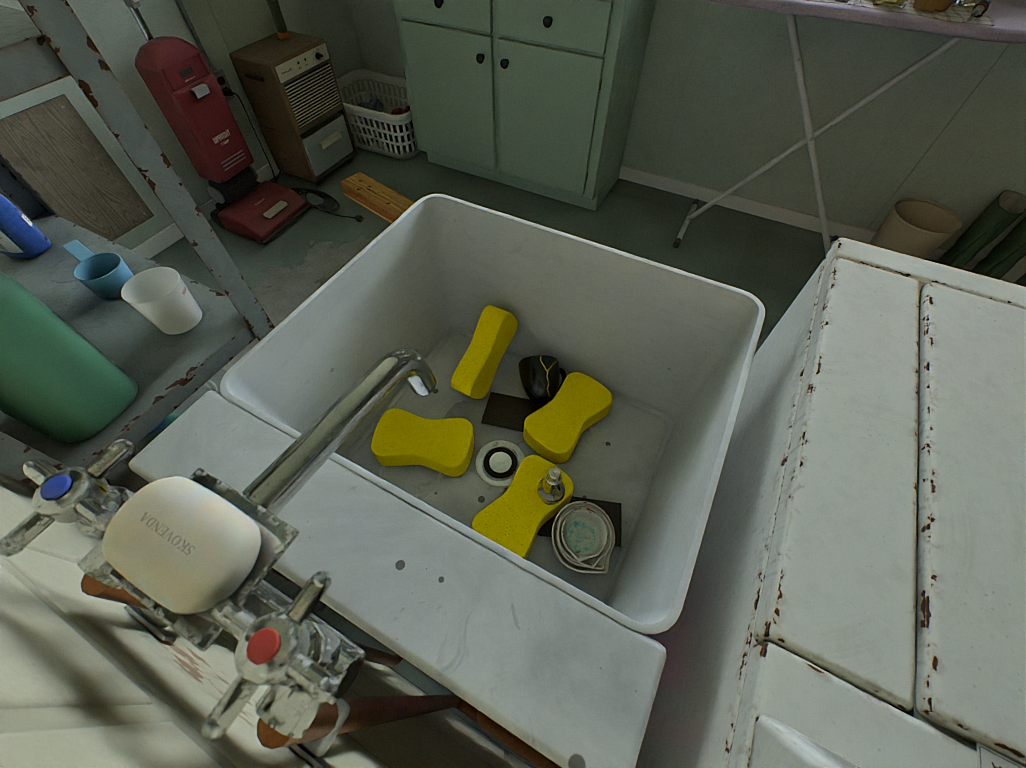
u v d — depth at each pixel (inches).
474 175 92.65
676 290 25.96
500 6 64.10
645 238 80.27
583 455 31.96
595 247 26.59
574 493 30.32
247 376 22.15
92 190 67.33
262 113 81.36
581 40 62.29
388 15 90.59
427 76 77.58
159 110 71.11
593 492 30.35
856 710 11.89
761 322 22.88
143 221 74.91
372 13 91.91
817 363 18.73
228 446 18.99
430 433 31.08
